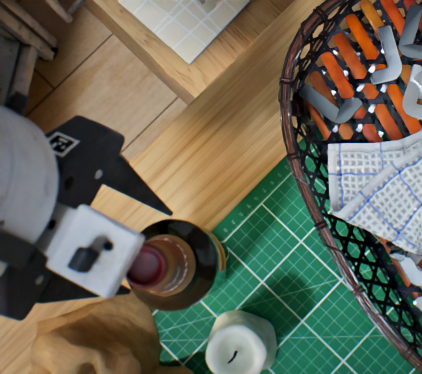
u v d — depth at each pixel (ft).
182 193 2.675
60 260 1.464
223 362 2.216
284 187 2.672
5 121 1.361
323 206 2.423
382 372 2.560
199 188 2.679
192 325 2.581
